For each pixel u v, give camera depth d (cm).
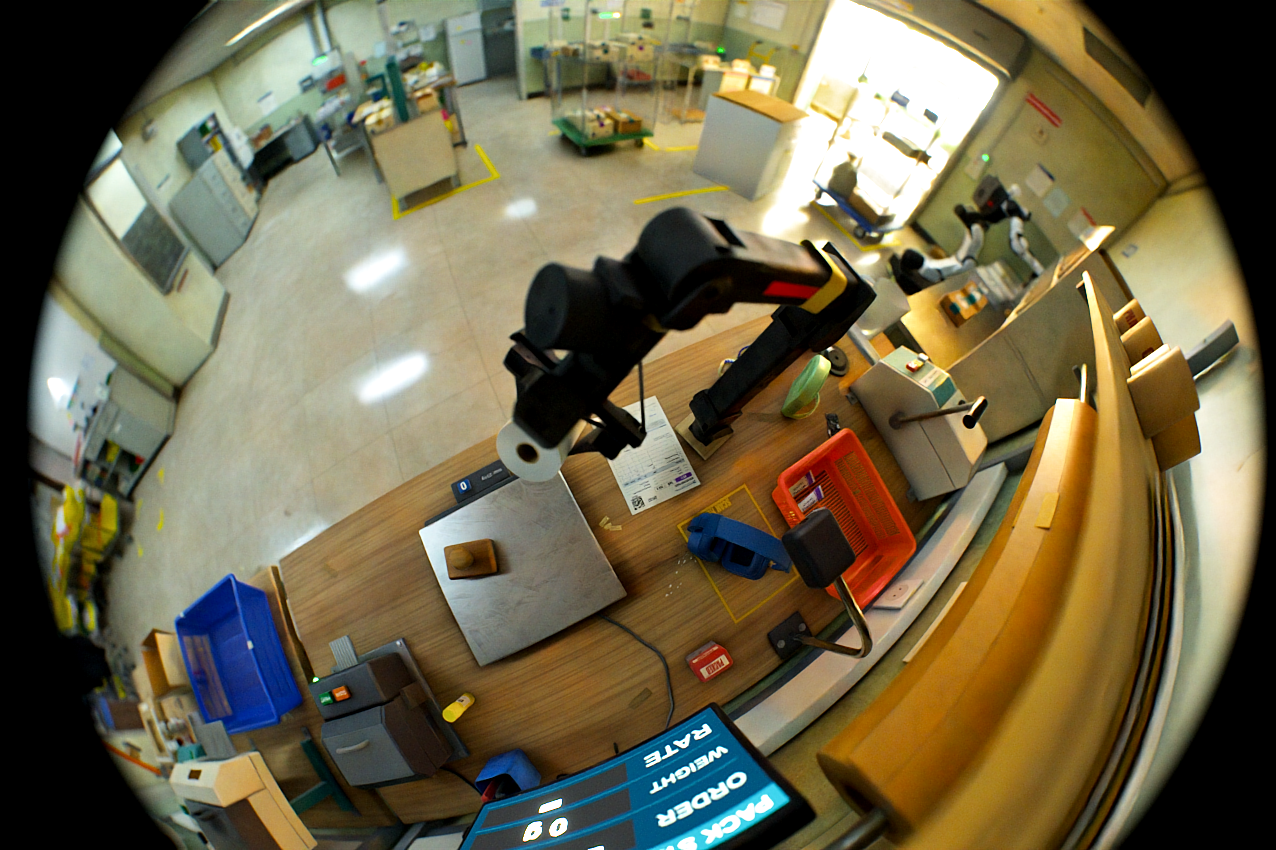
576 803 23.1
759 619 61.7
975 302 111.3
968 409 50.3
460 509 58.4
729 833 13.5
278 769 29.1
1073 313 42.1
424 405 157.4
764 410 77.0
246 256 188.1
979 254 231.2
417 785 40.4
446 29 239.7
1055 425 25.8
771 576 64.8
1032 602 14.1
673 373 77.6
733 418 60.3
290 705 35.9
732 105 182.0
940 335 103.9
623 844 15.4
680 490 68.7
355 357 161.9
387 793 37.5
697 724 31.0
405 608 54.5
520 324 178.5
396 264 188.1
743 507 69.0
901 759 11.6
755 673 57.9
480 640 51.2
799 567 40.1
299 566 52.3
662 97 336.4
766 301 28.7
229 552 109.0
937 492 67.3
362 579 54.7
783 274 25.5
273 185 244.8
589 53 157.3
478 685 51.8
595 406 33.4
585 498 66.4
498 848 16.6
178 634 25.0
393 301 177.2
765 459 73.1
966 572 48.4
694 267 20.6
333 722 32.8
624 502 67.0
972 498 62.8
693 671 52.4
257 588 45.4
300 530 125.8
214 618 38.1
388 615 53.4
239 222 175.4
